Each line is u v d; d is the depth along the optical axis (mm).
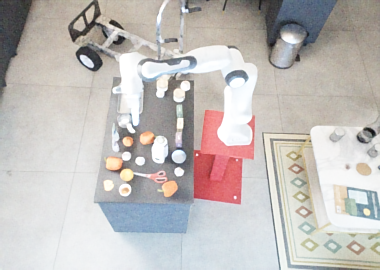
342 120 3120
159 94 2152
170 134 2048
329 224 2287
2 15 3056
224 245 2516
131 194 1846
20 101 3082
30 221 2553
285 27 3154
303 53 3519
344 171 2391
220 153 2078
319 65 3444
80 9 3706
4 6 3092
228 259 2469
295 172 2834
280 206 2680
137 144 2004
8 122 2968
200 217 2612
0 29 3051
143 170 1921
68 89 3172
